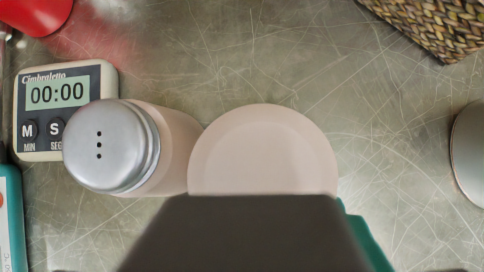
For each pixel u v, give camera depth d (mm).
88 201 250
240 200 63
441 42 216
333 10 249
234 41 252
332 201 61
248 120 137
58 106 235
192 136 202
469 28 181
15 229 238
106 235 247
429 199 234
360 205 237
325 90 245
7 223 235
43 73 238
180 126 187
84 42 260
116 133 139
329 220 53
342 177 240
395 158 238
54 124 232
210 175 135
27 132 233
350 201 238
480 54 239
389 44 245
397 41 244
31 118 236
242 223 54
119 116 140
